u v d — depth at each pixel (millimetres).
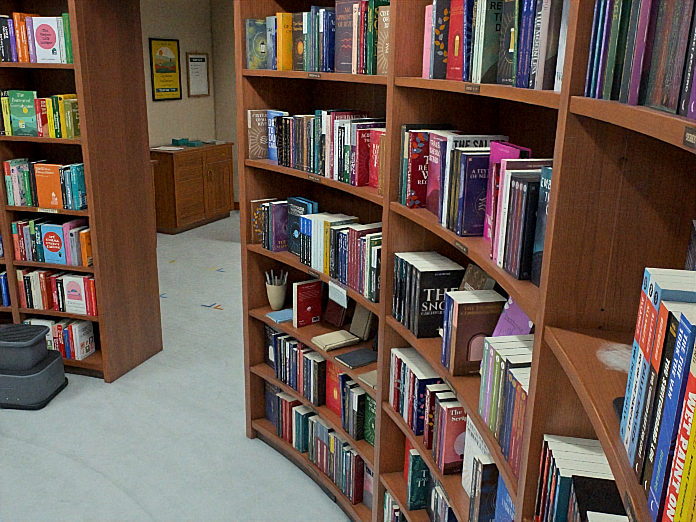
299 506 2845
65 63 3408
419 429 2106
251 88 2864
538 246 1325
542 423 1193
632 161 1039
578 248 1093
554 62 1227
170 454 3197
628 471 735
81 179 3623
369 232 2419
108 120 3595
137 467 3091
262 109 2918
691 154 1020
